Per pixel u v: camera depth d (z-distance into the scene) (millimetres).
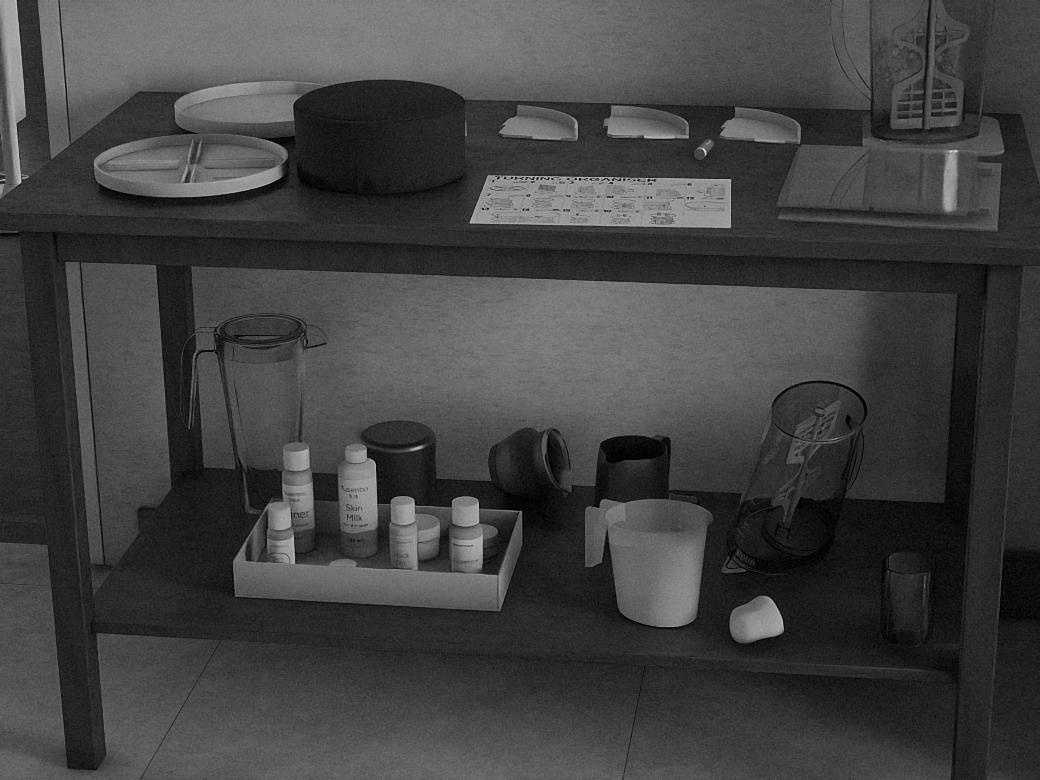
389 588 2830
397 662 3123
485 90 3083
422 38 3069
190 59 3126
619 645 2732
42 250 2614
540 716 2977
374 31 3075
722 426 3206
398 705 3008
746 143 2836
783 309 3133
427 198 2613
